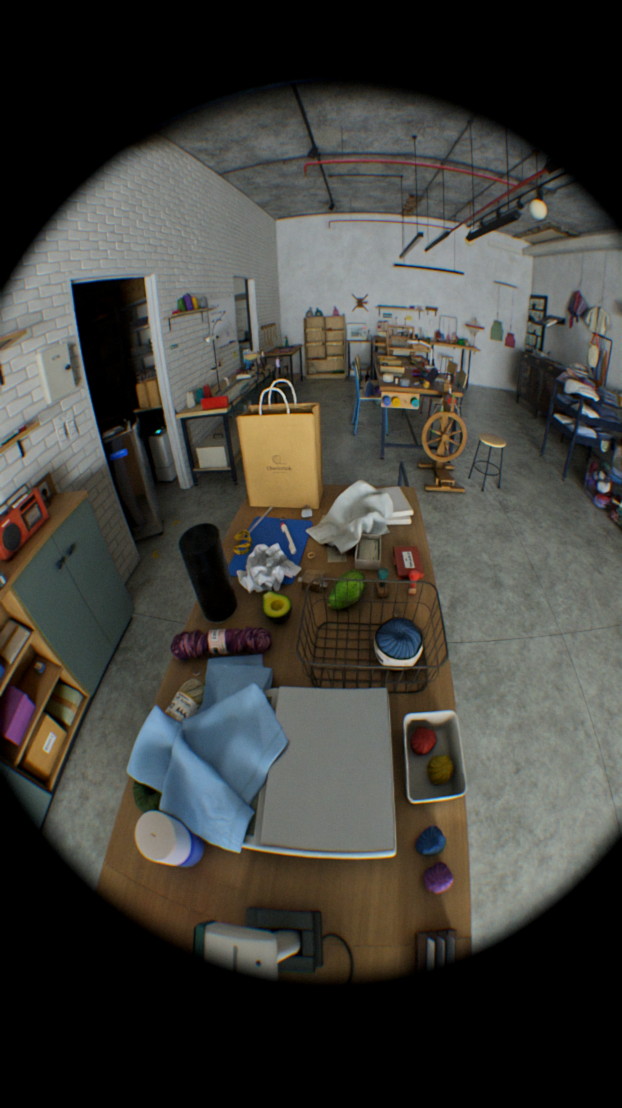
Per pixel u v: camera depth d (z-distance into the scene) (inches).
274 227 196.16
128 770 15.88
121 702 54.94
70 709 45.69
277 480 41.70
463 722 52.69
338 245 205.92
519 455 142.65
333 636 28.05
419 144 77.65
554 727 47.34
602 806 31.70
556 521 99.78
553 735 46.13
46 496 50.03
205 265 110.39
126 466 83.94
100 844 31.04
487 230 68.34
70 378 51.86
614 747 39.31
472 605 74.82
